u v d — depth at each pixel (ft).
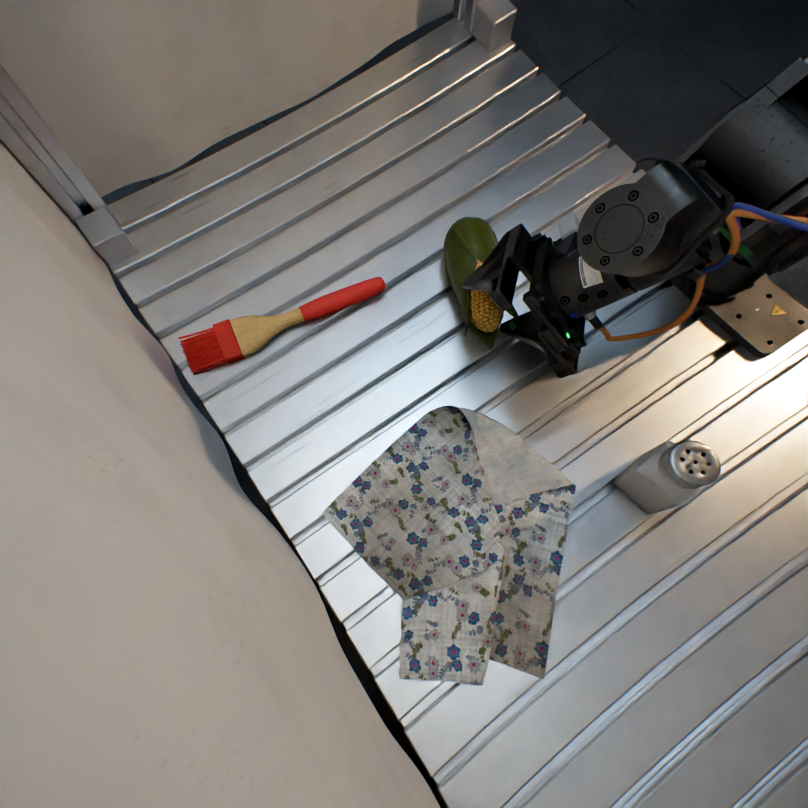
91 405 0.740
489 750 1.632
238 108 2.301
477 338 2.069
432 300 2.149
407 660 1.699
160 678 0.464
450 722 1.653
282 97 2.369
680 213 1.226
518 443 1.896
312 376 2.039
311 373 2.022
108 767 0.354
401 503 1.856
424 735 1.642
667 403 1.981
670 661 1.748
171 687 0.475
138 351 1.536
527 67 2.493
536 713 1.662
